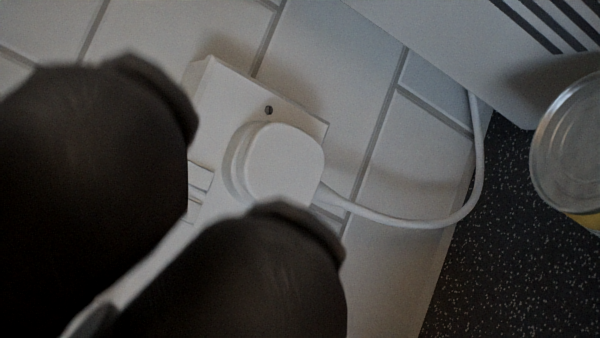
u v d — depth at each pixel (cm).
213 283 7.4
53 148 6.0
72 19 41.7
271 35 48.7
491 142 57.8
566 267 48.1
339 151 51.8
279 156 42.4
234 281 7.4
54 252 6.2
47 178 6.0
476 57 45.3
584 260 47.2
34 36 40.6
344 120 52.0
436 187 56.7
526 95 47.8
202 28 46.1
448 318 54.1
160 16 44.6
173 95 7.1
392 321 54.9
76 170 6.0
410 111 55.1
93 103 6.2
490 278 52.6
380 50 53.4
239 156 42.1
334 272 8.0
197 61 44.6
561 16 37.3
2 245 6.2
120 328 8.1
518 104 49.6
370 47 53.0
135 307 8.1
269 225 8.0
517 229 52.5
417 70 55.3
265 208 8.5
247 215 8.5
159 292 7.8
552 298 48.0
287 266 7.5
